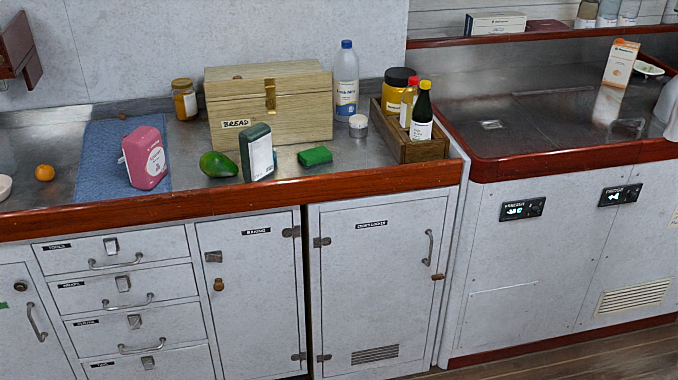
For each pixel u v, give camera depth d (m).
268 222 1.545
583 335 2.182
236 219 1.514
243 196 1.453
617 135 1.766
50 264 1.459
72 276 1.498
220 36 1.796
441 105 1.945
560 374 2.079
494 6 2.337
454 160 1.552
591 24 2.291
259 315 1.746
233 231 1.535
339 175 1.488
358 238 1.628
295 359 1.906
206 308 1.677
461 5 2.303
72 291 1.527
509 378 2.066
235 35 1.806
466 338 2.006
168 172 1.560
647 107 1.946
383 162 1.617
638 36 2.301
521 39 2.178
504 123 1.831
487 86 2.088
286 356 1.889
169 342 1.725
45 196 1.464
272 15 1.796
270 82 1.572
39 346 1.614
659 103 1.868
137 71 1.799
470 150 1.599
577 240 1.846
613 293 2.059
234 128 1.630
